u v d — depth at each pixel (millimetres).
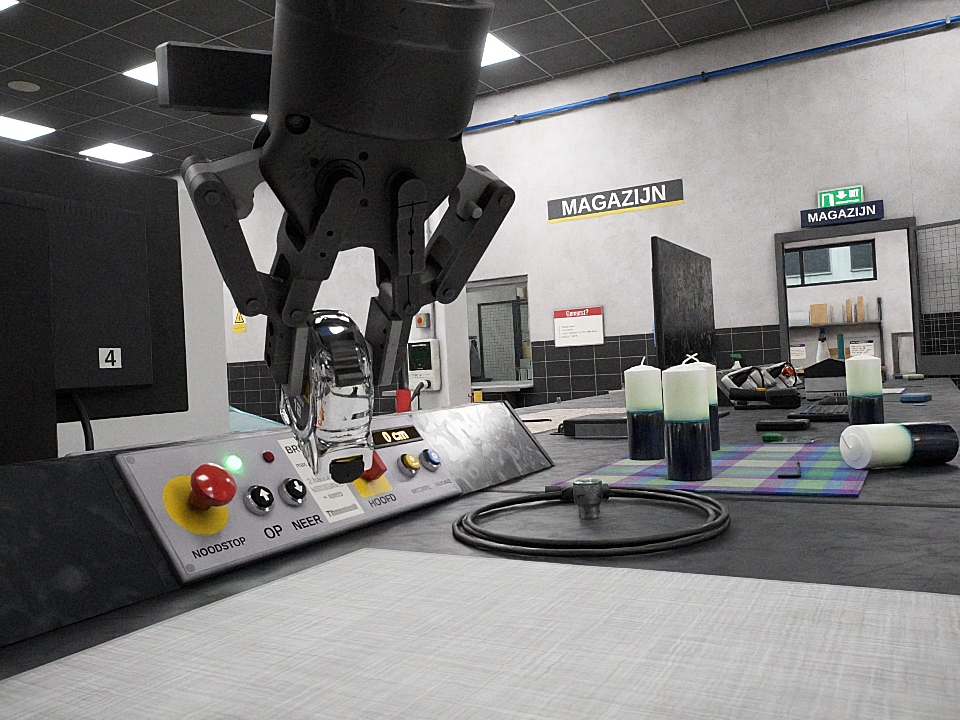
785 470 1066
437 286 348
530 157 7678
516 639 470
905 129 6106
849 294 11385
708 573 595
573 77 7447
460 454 1089
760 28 6619
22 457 830
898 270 11075
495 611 527
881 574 568
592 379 7385
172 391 1080
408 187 303
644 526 774
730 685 389
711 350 2261
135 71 6815
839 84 6329
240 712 388
